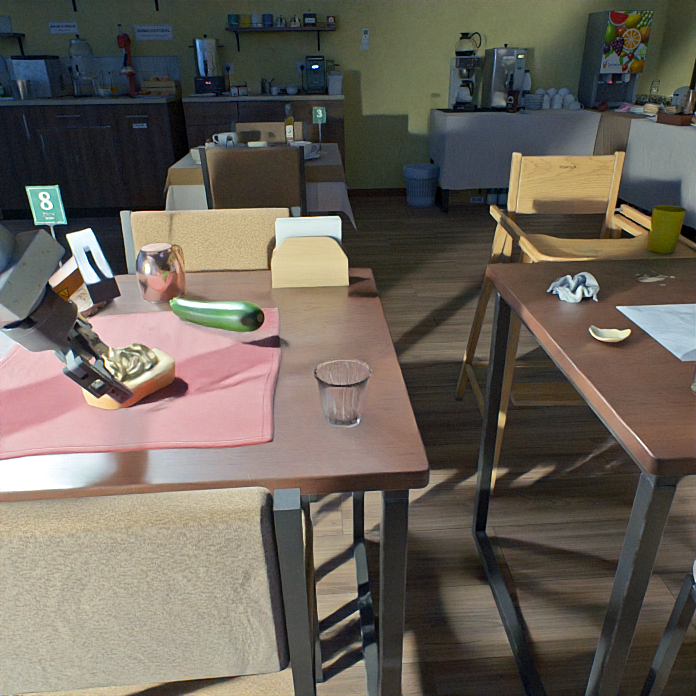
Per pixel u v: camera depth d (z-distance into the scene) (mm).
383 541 709
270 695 717
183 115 5014
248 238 1342
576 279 1096
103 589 481
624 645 820
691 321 991
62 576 467
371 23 4858
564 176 1753
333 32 4868
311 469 645
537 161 1735
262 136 3177
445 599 1400
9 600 480
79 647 528
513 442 1966
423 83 5082
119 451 678
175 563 469
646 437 693
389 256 3824
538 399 1602
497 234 1825
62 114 4434
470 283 3351
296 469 646
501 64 4788
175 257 1087
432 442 1971
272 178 2338
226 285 1175
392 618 767
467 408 2160
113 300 1108
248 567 480
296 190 2373
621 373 833
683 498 1709
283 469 646
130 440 697
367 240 4167
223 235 1337
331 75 4517
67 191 4678
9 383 825
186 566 473
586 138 4667
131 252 1347
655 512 715
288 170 2323
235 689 724
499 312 1280
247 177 2329
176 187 2472
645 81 5192
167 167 4648
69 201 4712
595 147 4719
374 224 4564
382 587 743
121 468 651
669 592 1411
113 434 709
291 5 4765
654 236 1398
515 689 1199
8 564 453
